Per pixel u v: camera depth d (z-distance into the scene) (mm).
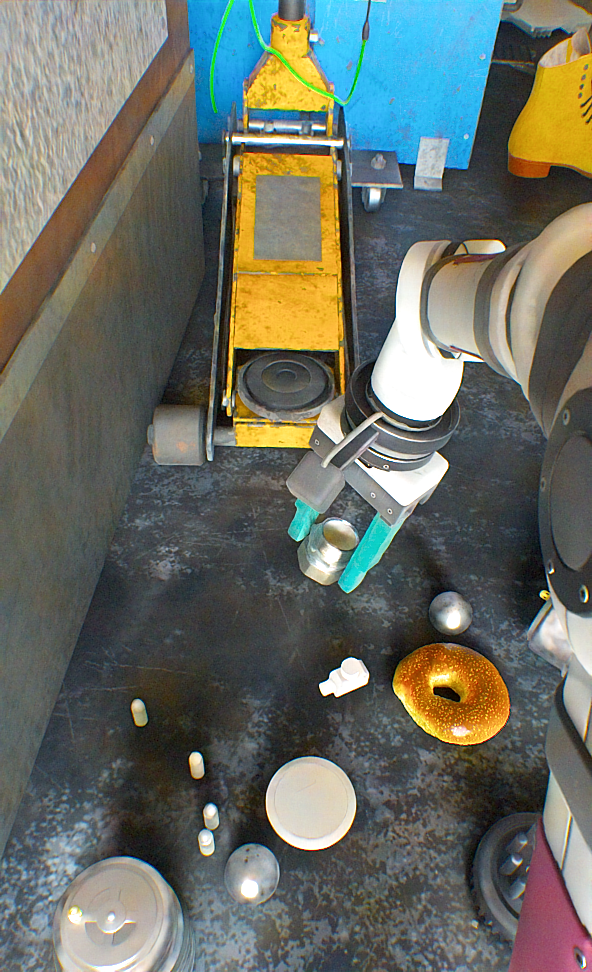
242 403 873
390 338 415
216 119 1369
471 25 1215
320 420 487
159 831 626
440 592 797
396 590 796
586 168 1423
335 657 741
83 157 476
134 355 824
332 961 571
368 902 599
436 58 1256
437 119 1327
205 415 890
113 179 703
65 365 624
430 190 1379
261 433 866
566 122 1355
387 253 1231
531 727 702
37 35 393
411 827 638
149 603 771
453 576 812
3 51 360
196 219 1057
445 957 576
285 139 1139
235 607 773
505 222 1315
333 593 790
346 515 861
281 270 958
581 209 200
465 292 274
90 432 706
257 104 1165
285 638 752
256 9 1231
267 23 1244
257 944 576
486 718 675
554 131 1362
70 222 610
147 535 828
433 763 675
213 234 1243
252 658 736
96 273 673
